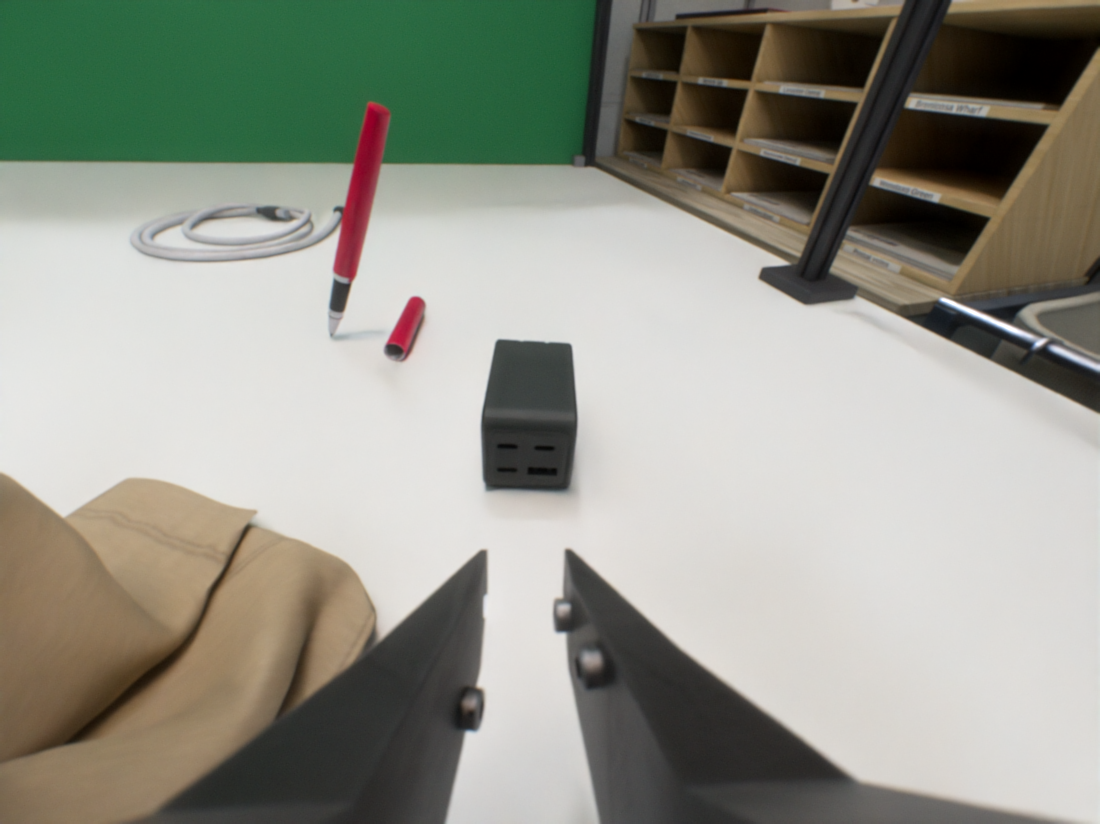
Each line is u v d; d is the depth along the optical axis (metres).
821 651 0.149
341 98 0.648
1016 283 0.642
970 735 0.133
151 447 0.200
